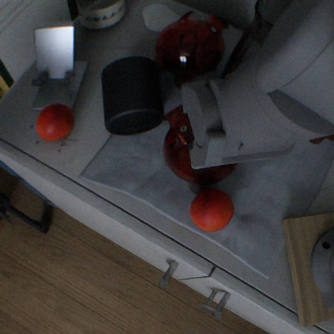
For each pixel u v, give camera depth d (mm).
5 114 434
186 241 495
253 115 187
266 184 514
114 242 1156
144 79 404
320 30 98
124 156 475
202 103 239
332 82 115
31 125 445
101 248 1233
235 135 233
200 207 451
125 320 1254
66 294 1211
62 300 1209
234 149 257
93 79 461
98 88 463
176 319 1289
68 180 462
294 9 108
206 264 502
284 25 112
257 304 517
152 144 482
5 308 1164
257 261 513
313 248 507
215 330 1316
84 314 1225
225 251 505
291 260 510
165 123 484
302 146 275
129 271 1254
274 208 517
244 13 474
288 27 108
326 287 496
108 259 1239
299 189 524
